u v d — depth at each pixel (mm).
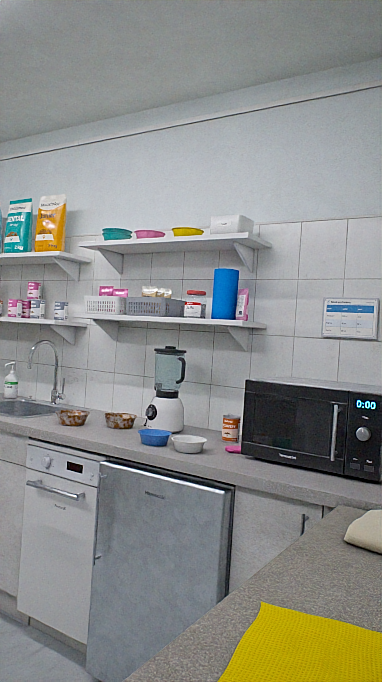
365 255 2095
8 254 2899
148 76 2373
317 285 2197
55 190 3073
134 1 1845
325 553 1117
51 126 3037
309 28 1934
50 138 3112
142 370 2676
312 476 1688
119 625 1879
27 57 2277
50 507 2156
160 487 1805
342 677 695
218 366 2438
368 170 2102
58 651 2145
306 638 785
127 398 2722
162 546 1791
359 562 1081
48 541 2155
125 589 1870
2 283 3298
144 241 2389
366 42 1998
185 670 693
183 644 751
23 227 2973
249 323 2160
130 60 2245
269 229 2325
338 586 966
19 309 2940
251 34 1996
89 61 2276
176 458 1812
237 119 2434
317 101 2228
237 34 2002
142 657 1819
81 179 2962
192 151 2563
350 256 2127
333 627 818
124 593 1872
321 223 2197
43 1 1879
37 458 2202
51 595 2134
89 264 2903
